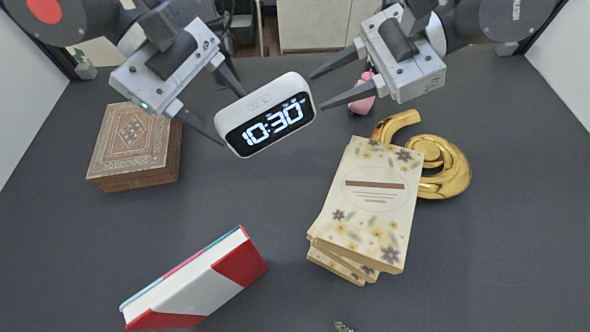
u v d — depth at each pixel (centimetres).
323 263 46.6
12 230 56.3
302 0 170.5
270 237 53.3
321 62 82.6
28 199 60.2
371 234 32.5
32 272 51.4
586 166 59.1
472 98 71.7
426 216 54.3
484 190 57.0
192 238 53.8
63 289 49.5
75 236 55.0
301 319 45.3
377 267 33.4
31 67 70.6
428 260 49.7
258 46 214.3
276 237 53.2
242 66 83.1
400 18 31.4
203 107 74.0
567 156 60.7
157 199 58.9
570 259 48.8
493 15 22.3
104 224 56.2
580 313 44.2
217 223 55.3
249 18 202.3
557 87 71.3
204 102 75.0
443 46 28.4
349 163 38.4
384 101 72.4
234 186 59.9
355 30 188.1
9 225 56.9
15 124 65.8
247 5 201.5
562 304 45.0
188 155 65.2
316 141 65.9
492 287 46.8
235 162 63.5
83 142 68.8
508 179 58.2
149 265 51.2
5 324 46.7
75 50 96.1
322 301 46.7
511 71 76.9
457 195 56.6
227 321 45.6
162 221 56.1
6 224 57.1
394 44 29.1
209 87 78.4
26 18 20.2
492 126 66.3
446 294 46.5
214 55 32.7
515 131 65.2
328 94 74.8
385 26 30.5
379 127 63.2
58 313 47.3
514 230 52.1
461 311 45.0
